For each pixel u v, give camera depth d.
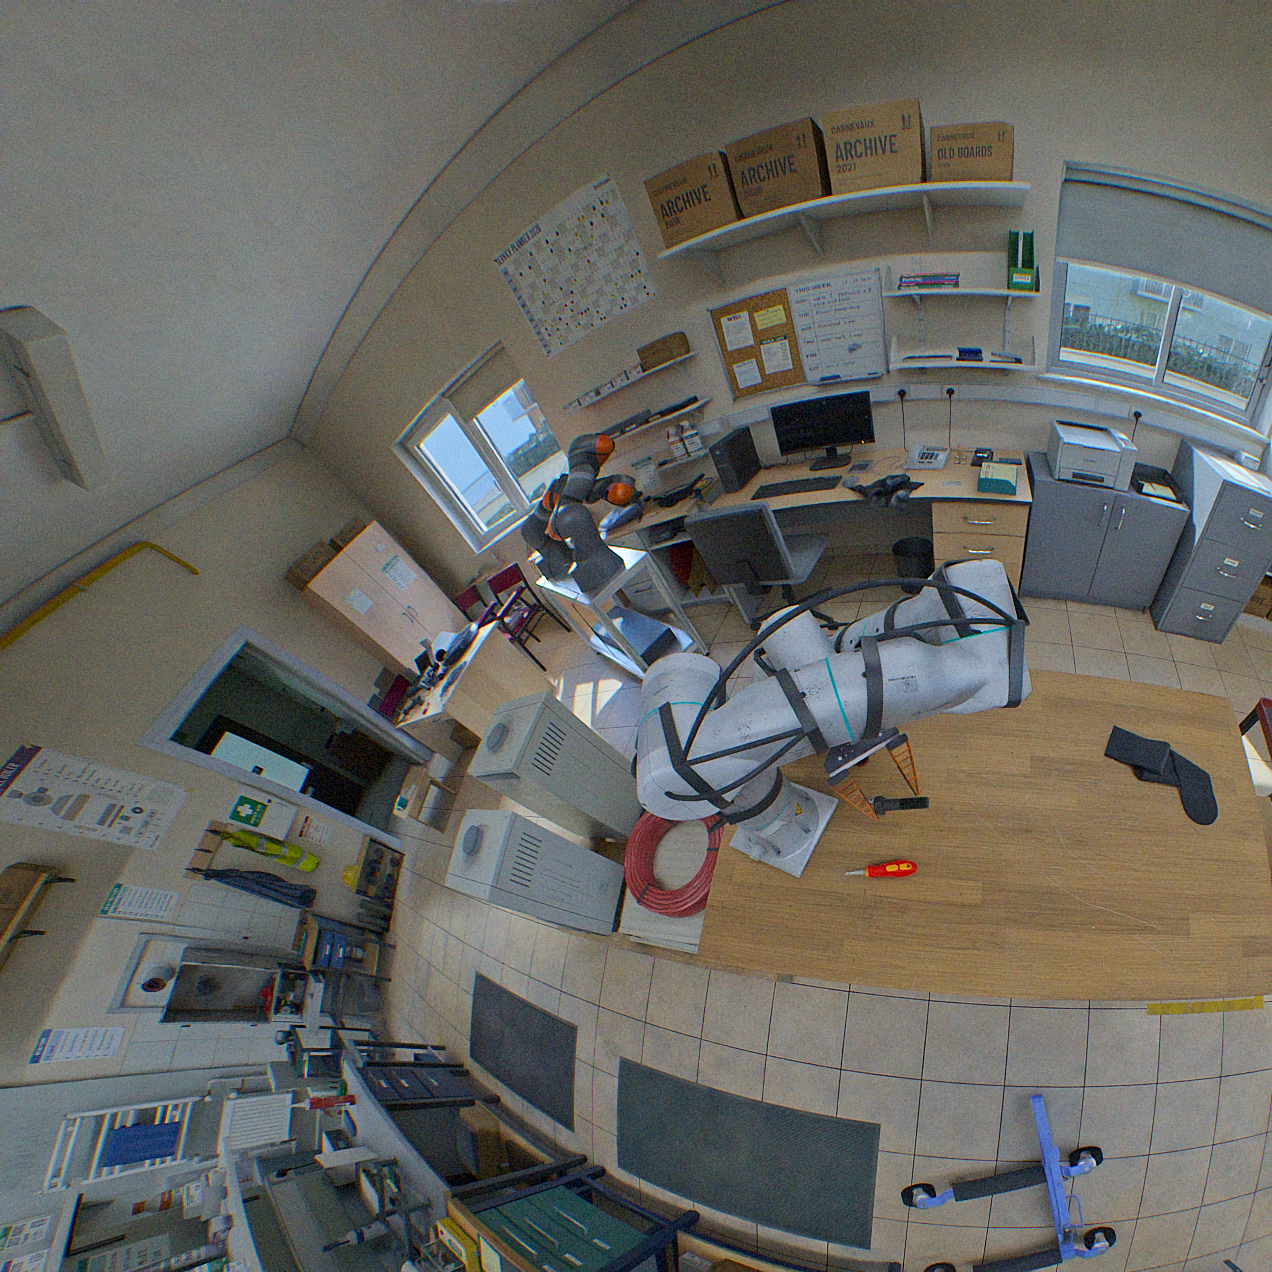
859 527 2.198
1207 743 0.862
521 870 0.950
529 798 1.127
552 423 0.986
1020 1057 1.378
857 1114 1.324
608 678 2.153
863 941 0.743
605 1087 1.332
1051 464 1.473
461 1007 1.414
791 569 1.592
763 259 0.521
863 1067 1.386
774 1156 1.258
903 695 0.434
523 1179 0.781
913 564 1.982
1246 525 1.284
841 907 0.766
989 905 0.757
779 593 2.288
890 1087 1.358
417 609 1.427
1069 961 0.715
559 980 1.500
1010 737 0.879
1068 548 1.785
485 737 0.956
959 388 1.289
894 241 0.516
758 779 0.591
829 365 1.159
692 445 1.434
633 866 1.246
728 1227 1.131
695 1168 1.223
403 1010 1.353
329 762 1.572
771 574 1.591
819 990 1.488
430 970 1.483
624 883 1.491
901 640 0.432
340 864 1.163
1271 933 0.704
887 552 2.376
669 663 0.437
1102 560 1.815
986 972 0.716
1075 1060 1.362
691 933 1.246
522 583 2.143
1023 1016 1.430
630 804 1.497
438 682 1.394
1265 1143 1.149
